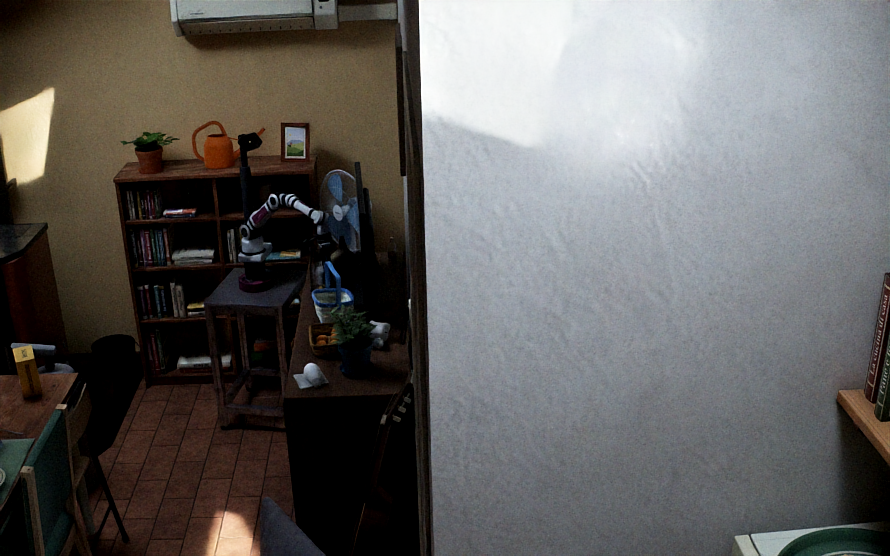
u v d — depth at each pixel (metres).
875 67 1.398
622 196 1.457
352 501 3.597
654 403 1.604
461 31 1.347
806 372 1.599
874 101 1.419
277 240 5.231
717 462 1.659
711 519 1.708
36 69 4.810
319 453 3.506
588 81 1.386
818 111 1.421
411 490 3.592
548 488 1.658
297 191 4.950
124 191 4.829
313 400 3.405
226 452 4.633
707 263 1.509
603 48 1.368
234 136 5.020
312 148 5.071
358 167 4.266
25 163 5.000
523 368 1.563
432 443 1.608
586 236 1.480
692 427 1.627
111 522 4.110
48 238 5.173
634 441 1.631
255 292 4.640
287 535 2.908
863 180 1.469
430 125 1.398
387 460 3.534
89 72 4.837
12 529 3.287
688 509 1.696
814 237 1.502
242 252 4.622
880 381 1.513
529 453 1.627
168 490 4.339
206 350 5.366
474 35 1.351
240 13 4.566
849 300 1.551
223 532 4.055
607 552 1.722
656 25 1.358
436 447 1.612
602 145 1.424
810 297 1.544
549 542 1.705
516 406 1.590
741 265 1.514
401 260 4.570
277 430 4.816
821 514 1.723
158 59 4.836
